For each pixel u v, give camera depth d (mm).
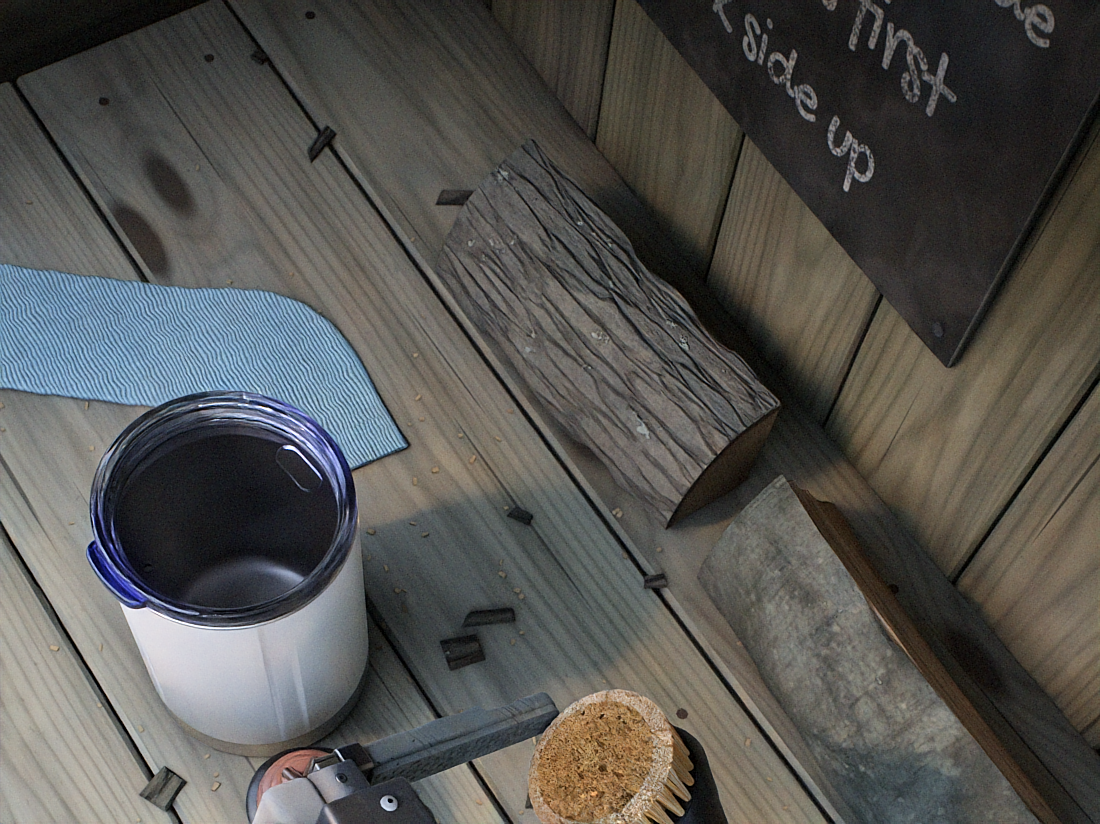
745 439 780
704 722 775
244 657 642
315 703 713
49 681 763
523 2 914
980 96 619
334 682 710
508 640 787
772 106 738
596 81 883
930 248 688
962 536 786
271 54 932
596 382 800
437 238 886
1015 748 779
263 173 896
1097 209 606
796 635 742
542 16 902
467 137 916
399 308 865
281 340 847
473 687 775
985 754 683
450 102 925
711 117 800
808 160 733
